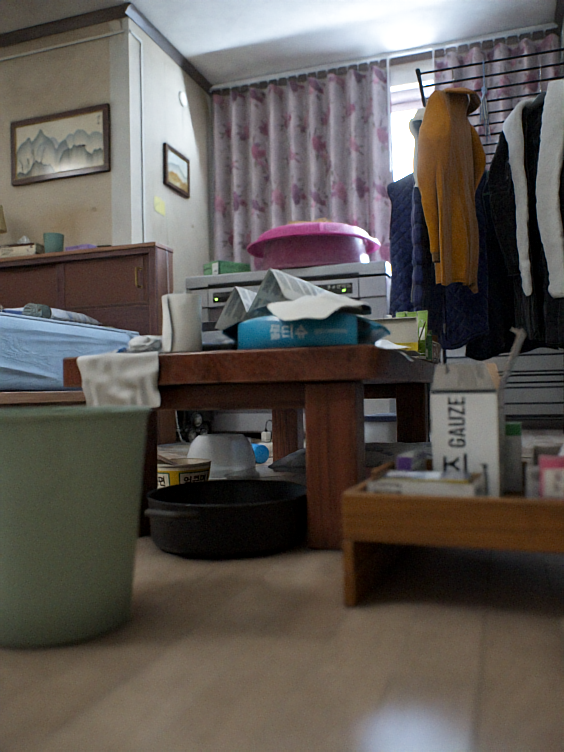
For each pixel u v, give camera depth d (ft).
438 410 3.038
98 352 8.929
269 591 2.748
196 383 3.613
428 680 1.881
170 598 2.680
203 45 12.666
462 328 9.358
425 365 5.375
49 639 2.176
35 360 7.686
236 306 4.312
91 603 2.235
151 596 2.712
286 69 13.687
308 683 1.878
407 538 2.437
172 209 12.722
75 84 11.709
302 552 3.396
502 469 3.129
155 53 12.236
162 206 12.340
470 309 9.257
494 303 9.733
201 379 3.595
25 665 2.041
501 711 1.692
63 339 8.167
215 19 11.785
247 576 2.977
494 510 2.322
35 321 7.813
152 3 11.256
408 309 9.659
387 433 7.906
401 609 2.490
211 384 3.741
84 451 2.181
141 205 11.629
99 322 10.575
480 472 2.958
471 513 2.351
